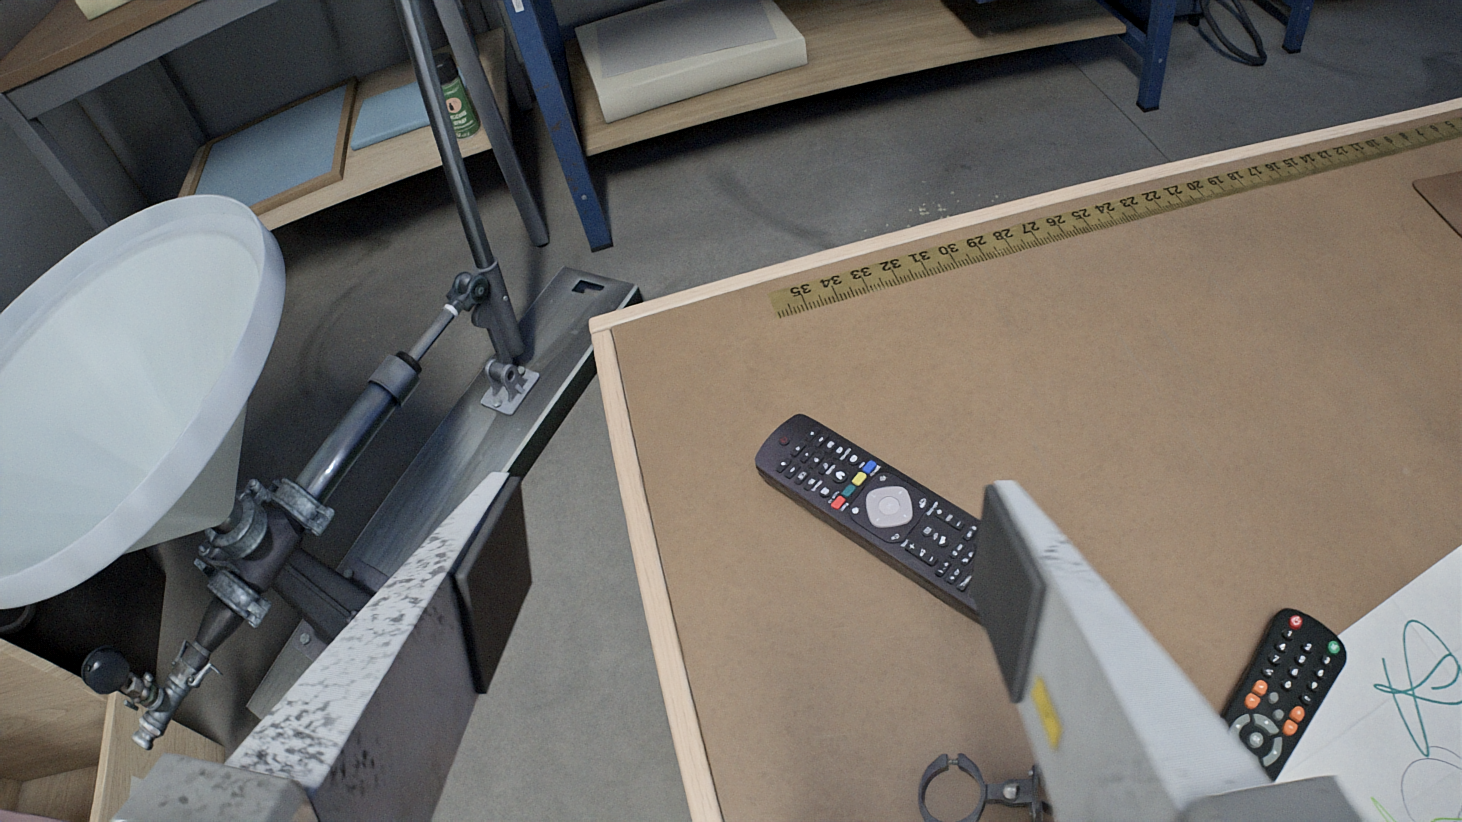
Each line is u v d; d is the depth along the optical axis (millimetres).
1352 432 518
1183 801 69
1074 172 1887
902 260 682
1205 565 485
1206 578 480
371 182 1774
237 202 937
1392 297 582
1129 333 604
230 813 61
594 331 689
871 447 580
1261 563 477
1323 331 575
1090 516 521
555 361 1672
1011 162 1936
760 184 2009
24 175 1666
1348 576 457
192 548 1604
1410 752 384
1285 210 659
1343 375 548
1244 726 402
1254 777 71
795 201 1952
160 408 1045
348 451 1254
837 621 508
